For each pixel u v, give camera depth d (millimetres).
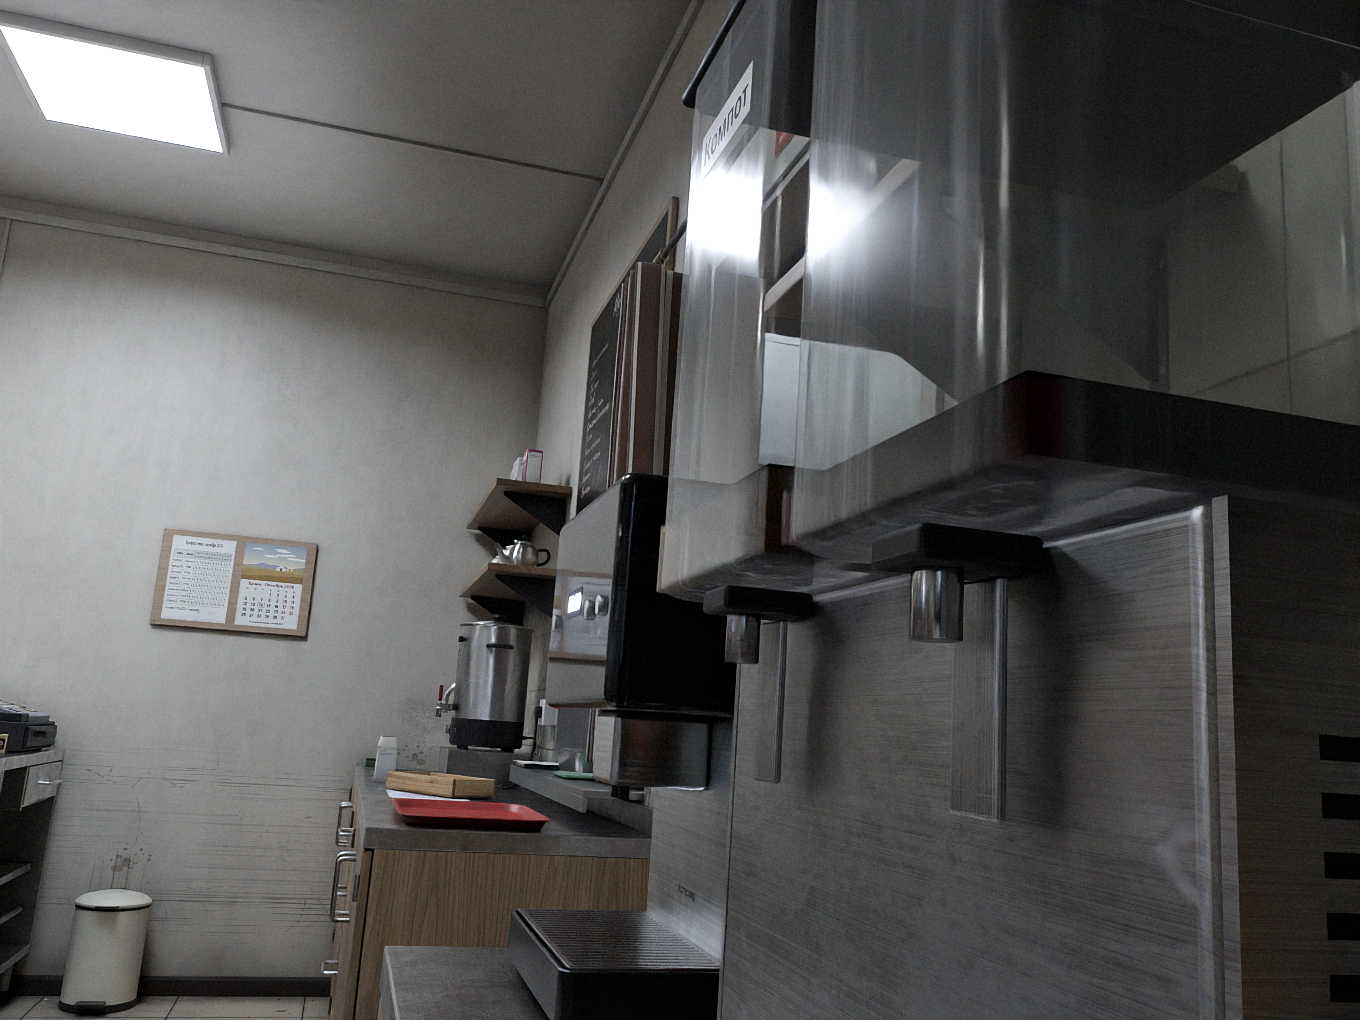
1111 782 353
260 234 4708
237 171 4163
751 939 629
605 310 3576
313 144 3924
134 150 4058
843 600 563
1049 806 382
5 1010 3874
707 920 902
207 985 4235
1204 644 323
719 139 664
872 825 505
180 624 4411
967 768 402
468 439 4864
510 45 3269
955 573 401
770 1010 592
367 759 4453
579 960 828
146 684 4356
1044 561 401
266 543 4549
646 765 928
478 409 4899
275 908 4350
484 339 4959
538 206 4276
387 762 3529
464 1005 875
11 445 4366
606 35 3190
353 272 4832
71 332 4494
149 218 4627
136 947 4020
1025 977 383
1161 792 331
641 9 3064
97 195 4447
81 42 3334
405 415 4807
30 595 4297
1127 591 356
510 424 4927
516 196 4207
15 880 4107
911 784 475
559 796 2736
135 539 4432
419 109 3649
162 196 4415
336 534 4646
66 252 4540
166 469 4507
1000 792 384
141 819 4274
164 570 4427
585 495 3533
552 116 3635
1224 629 316
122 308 4563
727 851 688
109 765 4275
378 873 2153
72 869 4184
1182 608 331
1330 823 312
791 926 578
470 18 3156
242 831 4363
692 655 851
